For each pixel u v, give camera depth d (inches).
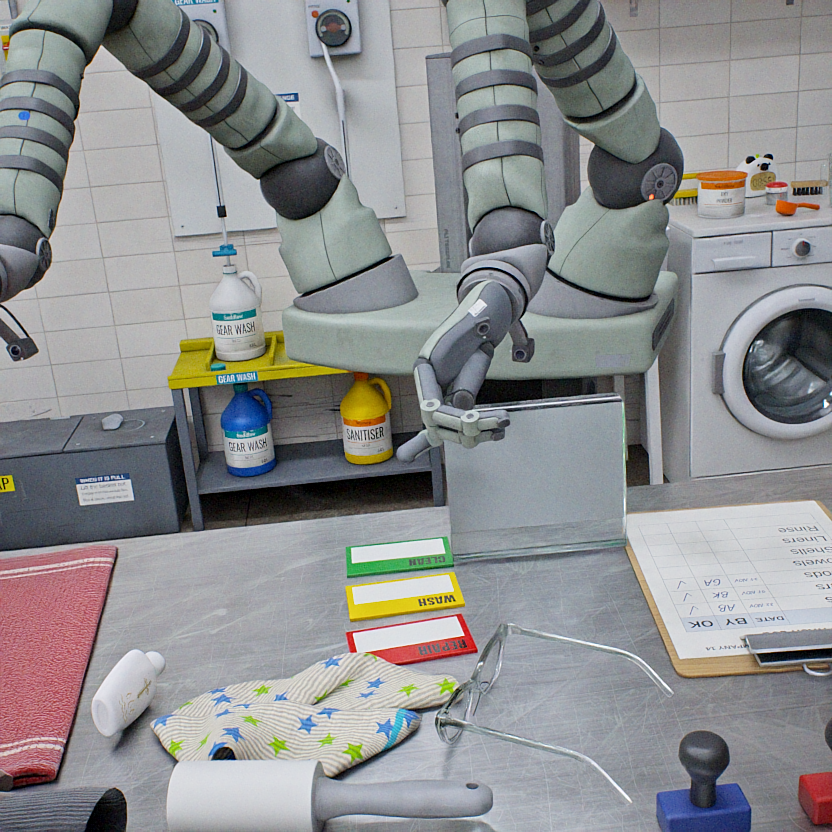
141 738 34.70
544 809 30.24
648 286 55.50
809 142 136.18
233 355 129.45
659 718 33.71
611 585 41.68
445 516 48.57
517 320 38.55
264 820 28.96
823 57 132.87
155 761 33.54
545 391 67.91
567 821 29.72
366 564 44.43
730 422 122.91
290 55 126.82
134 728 35.23
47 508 129.53
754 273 117.33
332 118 129.57
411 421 143.93
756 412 120.95
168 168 129.85
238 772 29.57
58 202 43.60
